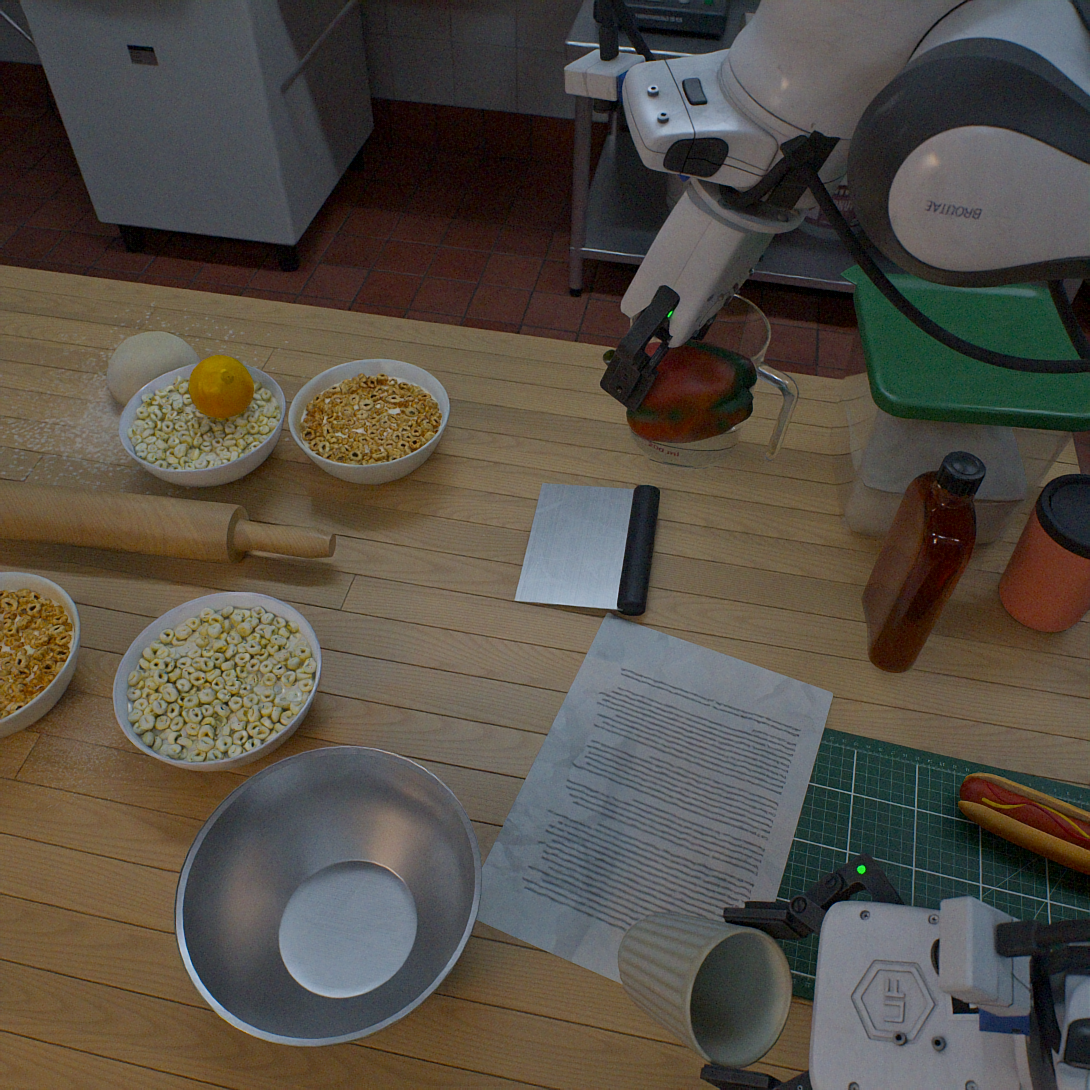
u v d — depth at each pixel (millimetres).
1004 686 845
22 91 3360
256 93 2336
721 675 847
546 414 1061
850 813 762
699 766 790
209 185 2559
